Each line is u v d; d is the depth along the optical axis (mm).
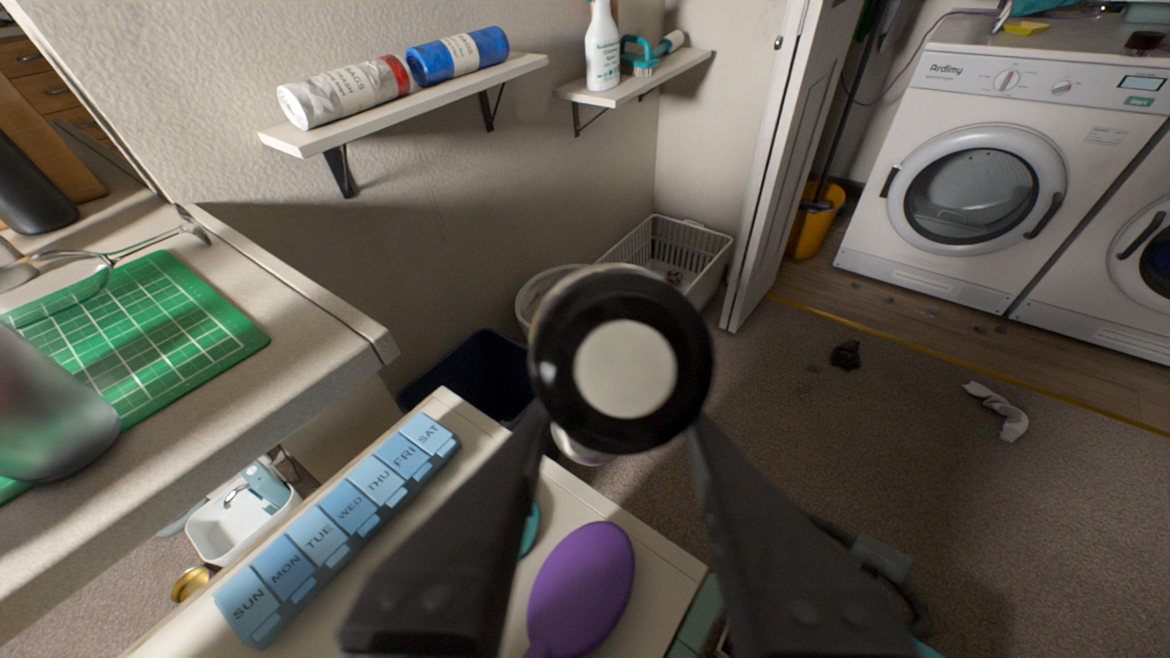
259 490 1158
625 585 313
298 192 761
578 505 389
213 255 538
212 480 344
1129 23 1328
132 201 664
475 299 1228
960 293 1662
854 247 1796
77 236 594
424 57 761
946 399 1403
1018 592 1016
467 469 420
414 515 391
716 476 115
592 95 1097
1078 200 1320
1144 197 1236
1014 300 1635
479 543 96
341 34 720
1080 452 1250
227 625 337
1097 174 1265
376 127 698
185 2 567
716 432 134
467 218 1089
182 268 516
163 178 616
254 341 416
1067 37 1258
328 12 694
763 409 1416
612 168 1526
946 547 1093
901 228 1610
